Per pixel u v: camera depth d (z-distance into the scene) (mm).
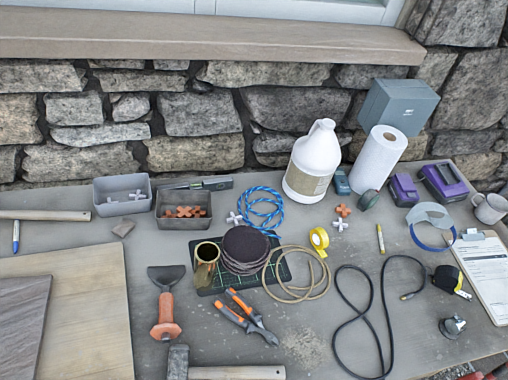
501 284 1130
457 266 1155
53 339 799
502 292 1110
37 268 900
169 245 1030
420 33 1125
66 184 1230
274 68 1073
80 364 776
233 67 1037
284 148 1355
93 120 1049
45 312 821
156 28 923
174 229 1058
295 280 1024
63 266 915
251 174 1273
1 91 916
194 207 1132
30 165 1119
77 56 861
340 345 920
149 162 1269
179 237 1053
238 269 993
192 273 985
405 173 1420
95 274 916
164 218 1004
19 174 1177
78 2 920
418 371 908
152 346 843
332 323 956
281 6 1067
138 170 1291
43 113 1037
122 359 797
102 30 872
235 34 972
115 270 933
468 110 1460
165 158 1253
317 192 1177
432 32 1114
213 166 1339
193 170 1375
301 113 1251
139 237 1030
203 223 1047
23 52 821
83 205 1069
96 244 992
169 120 1127
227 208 1154
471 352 966
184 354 800
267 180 1266
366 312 978
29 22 842
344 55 1056
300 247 1098
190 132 1178
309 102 1219
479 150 1728
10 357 743
